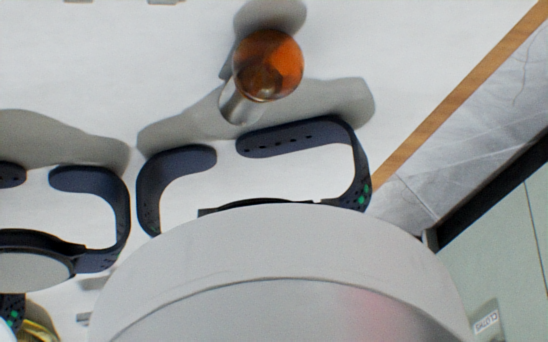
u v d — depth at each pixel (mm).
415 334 175
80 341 621
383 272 211
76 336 614
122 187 445
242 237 219
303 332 167
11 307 497
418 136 450
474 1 369
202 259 215
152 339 175
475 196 2709
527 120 2407
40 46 370
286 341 164
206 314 174
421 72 405
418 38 386
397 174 2578
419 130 446
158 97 404
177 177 453
